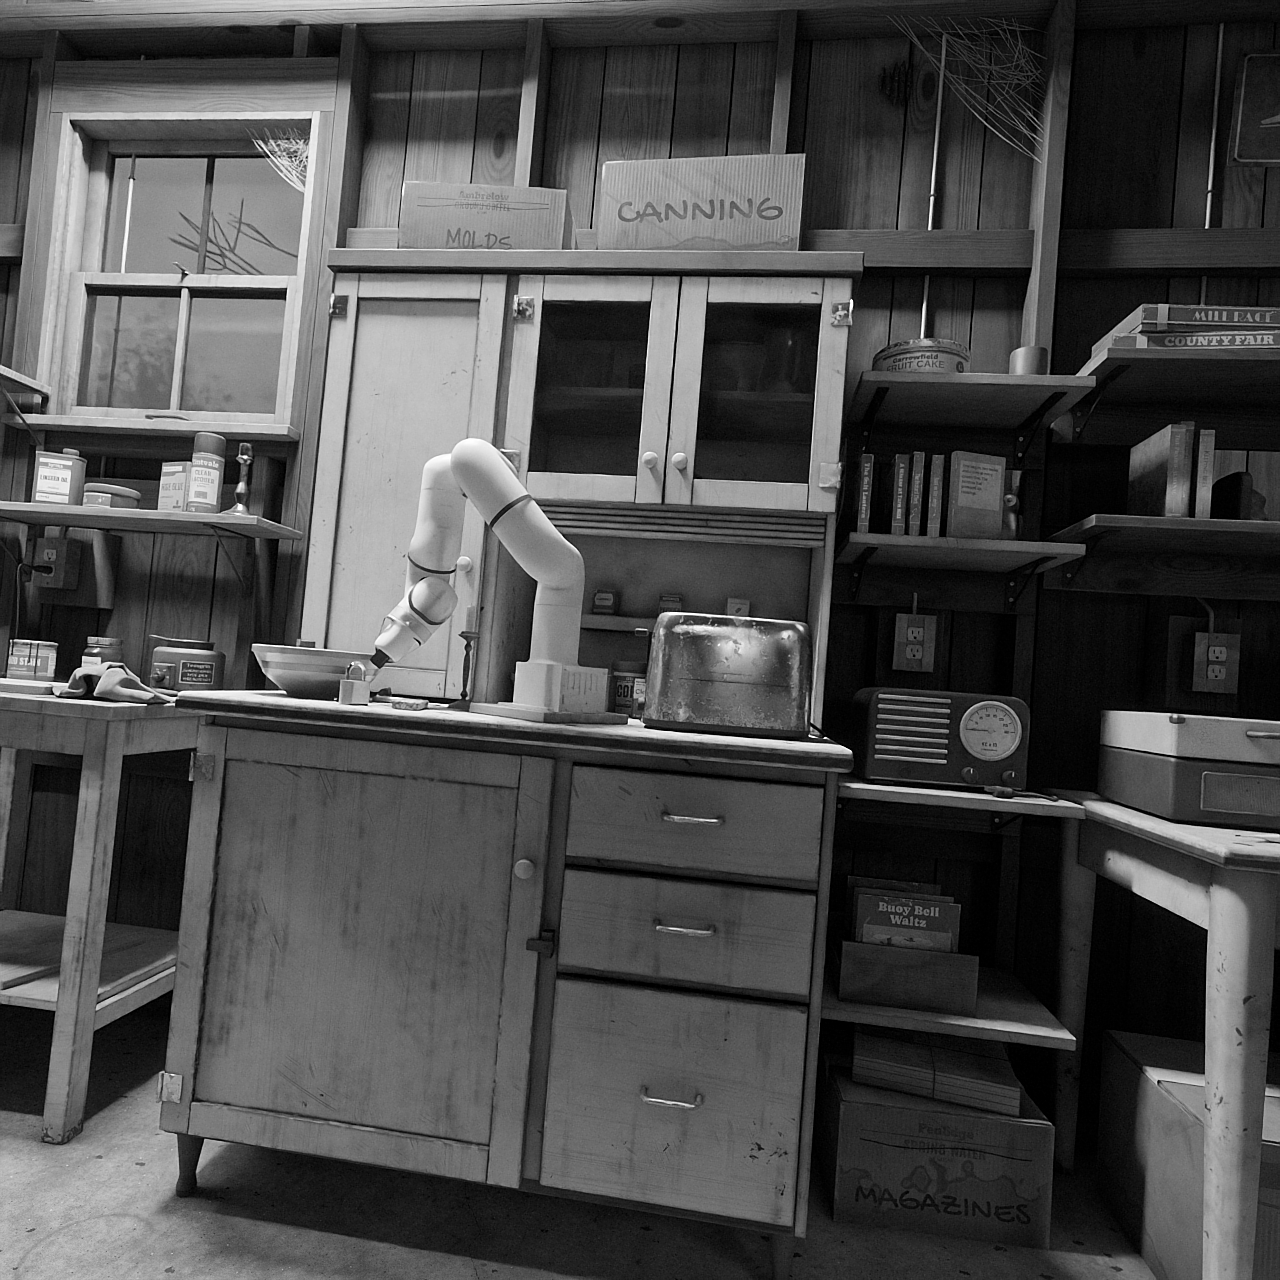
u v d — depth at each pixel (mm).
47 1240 1187
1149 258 1769
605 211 1588
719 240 1543
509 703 1303
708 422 1697
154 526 1891
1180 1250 1237
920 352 1548
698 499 1497
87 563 2011
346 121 1981
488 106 2032
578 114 2002
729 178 1545
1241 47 1811
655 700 1246
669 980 1203
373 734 1281
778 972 1165
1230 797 1222
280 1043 1262
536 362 1551
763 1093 1159
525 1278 1183
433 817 1249
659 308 1525
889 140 1902
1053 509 1813
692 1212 1182
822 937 1178
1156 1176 1312
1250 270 1754
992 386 1511
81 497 1895
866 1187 1367
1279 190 1788
